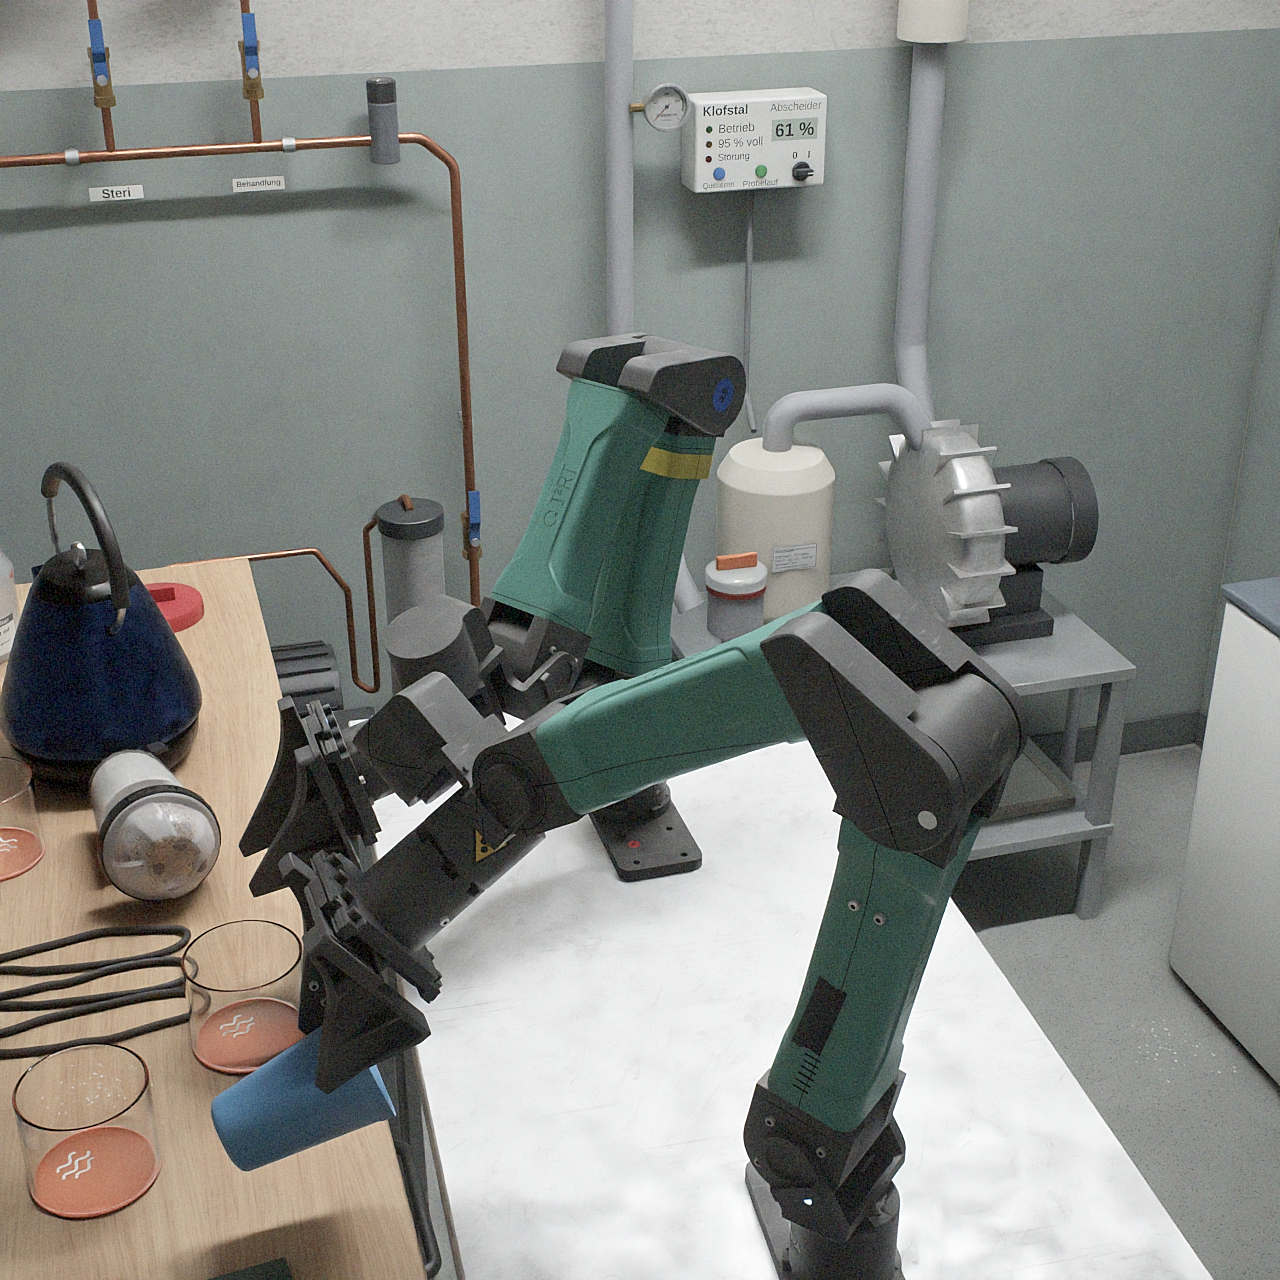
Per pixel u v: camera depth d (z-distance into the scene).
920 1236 1.101
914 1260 1.084
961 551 2.627
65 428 2.554
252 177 2.478
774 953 1.356
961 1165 1.156
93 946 1.427
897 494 2.785
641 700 0.949
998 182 2.803
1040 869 3.040
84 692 1.579
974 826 0.903
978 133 2.757
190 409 2.593
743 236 2.721
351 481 2.711
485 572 2.841
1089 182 2.848
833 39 2.628
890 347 2.874
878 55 2.658
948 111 2.728
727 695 0.913
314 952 1.024
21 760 1.623
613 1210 1.121
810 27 2.611
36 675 1.583
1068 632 2.811
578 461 1.333
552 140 2.574
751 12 2.577
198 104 2.417
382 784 1.287
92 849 1.550
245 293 2.544
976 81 2.720
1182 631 3.298
